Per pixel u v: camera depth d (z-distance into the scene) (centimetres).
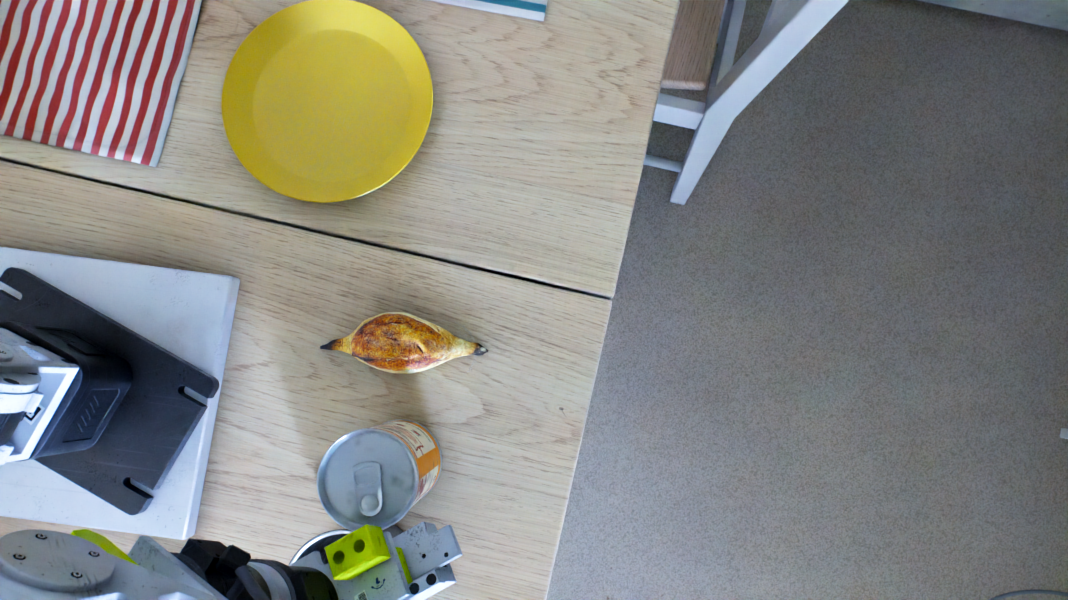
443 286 62.1
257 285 62.3
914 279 136.0
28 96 64.0
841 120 139.7
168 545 59.9
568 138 63.5
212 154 63.6
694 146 106.2
